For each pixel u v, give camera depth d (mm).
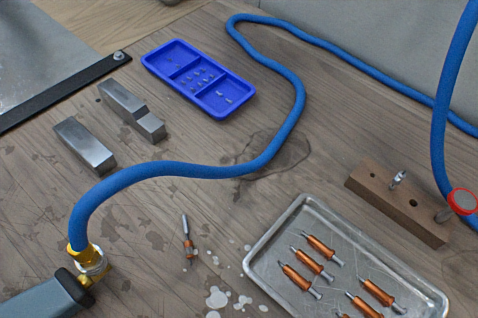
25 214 402
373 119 527
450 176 474
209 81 546
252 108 524
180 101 523
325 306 360
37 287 324
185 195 430
